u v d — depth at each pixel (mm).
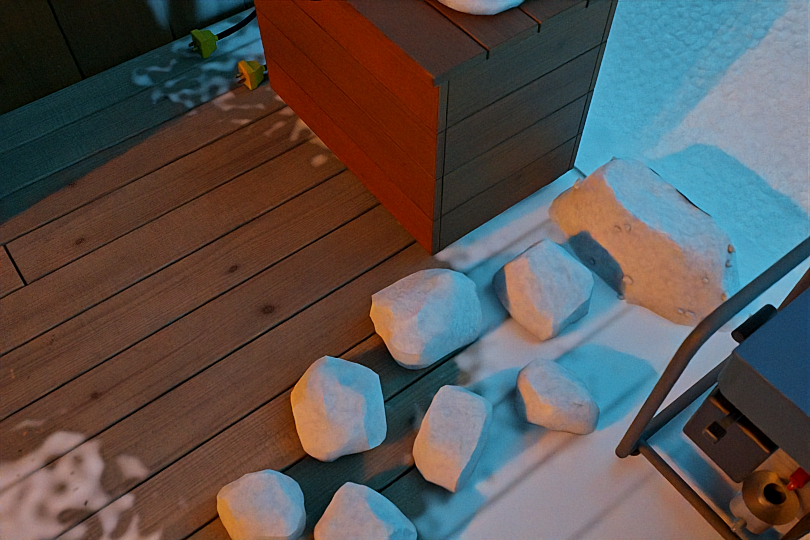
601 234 1600
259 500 1268
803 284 1353
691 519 1335
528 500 1355
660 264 1525
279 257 1668
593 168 1818
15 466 1394
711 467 1389
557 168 1707
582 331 1556
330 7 1402
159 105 1946
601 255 1617
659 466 1352
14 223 1724
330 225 1719
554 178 1734
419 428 1435
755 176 1753
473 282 1505
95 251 1677
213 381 1493
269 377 1498
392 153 1509
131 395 1476
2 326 1566
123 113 1930
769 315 1259
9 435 1429
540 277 1502
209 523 1336
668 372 1097
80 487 1370
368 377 1398
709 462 1395
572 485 1370
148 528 1328
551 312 1492
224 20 2147
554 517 1337
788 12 1719
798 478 1126
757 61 1752
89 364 1516
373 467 1391
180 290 1618
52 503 1353
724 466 1195
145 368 1510
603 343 1540
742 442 1123
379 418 1381
